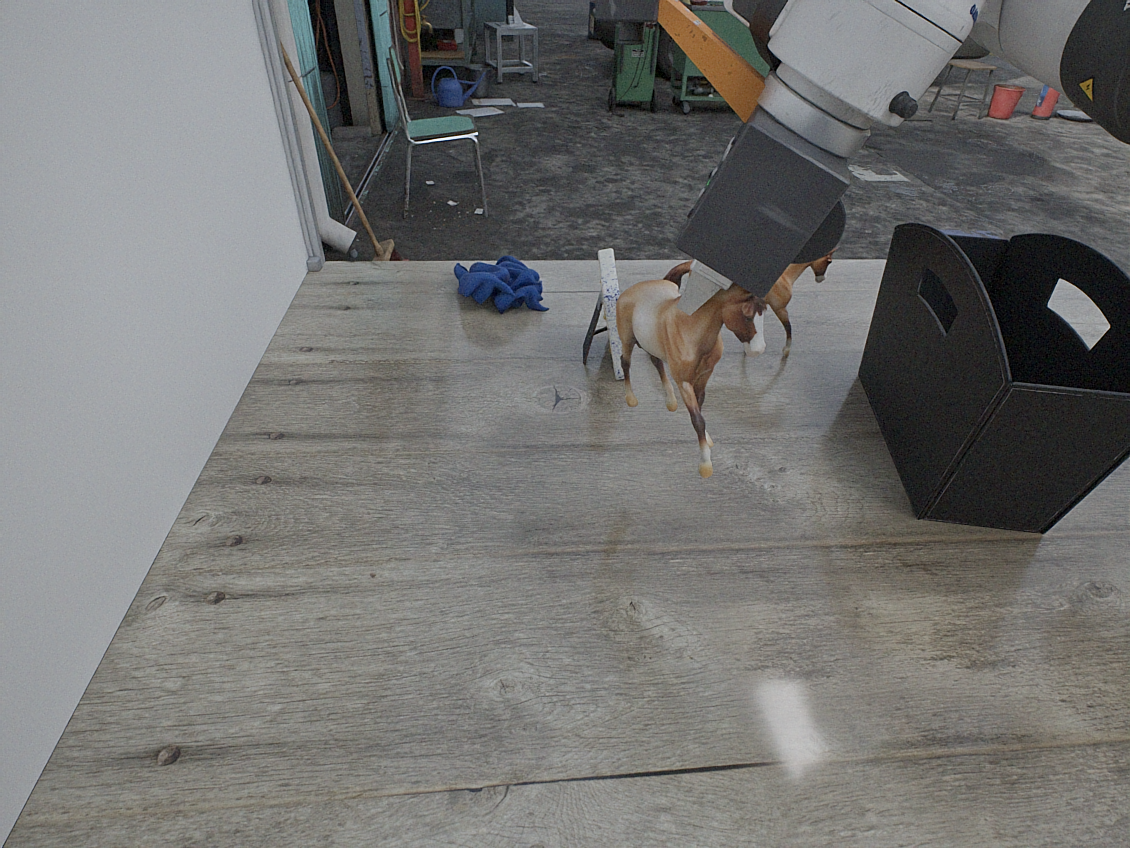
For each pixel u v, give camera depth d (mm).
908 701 490
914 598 566
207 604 535
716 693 489
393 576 565
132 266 547
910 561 600
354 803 420
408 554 585
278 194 910
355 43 4355
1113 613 561
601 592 560
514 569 576
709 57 365
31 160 432
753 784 438
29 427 424
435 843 403
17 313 417
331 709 469
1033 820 426
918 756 457
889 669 510
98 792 419
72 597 461
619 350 786
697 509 644
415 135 3220
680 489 666
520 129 4946
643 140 4824
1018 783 444
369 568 571
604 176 4091
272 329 873
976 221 3694
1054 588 581
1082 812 431
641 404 782
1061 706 491
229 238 743
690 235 371
